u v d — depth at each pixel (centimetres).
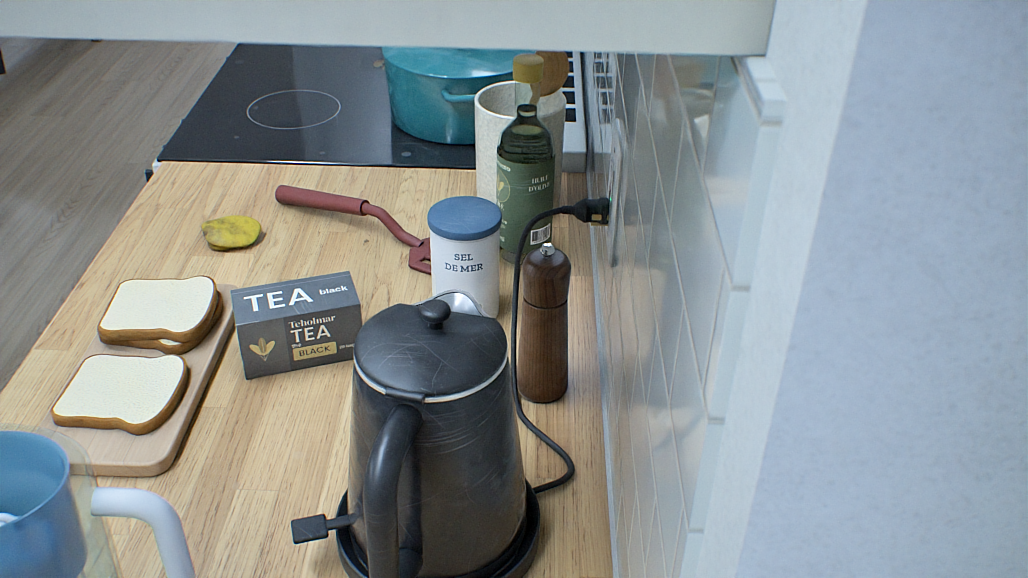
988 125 29.2
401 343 73.4
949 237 31.5
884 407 35.8
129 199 315.5
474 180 140.4
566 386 102.0
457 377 70.7
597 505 89.9
